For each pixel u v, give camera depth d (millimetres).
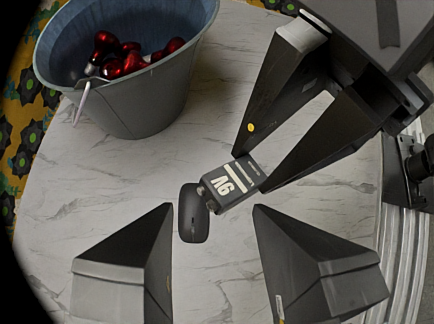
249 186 166
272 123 168
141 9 403
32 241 294
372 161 551
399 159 516
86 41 357
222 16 636
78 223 349
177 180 434
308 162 137
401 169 507
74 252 325
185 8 395
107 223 368
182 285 363
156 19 433
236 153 173
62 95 421
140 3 390
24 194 323
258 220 144
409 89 110
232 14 649
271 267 115
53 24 247
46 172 360
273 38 129
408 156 508
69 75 325
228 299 371
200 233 393
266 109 146
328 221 469
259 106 149
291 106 167
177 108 438
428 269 1317
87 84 203
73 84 340
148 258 64
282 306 96
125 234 79
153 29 454
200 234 393
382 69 61
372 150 564
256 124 154
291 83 137
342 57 122
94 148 413
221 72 551
